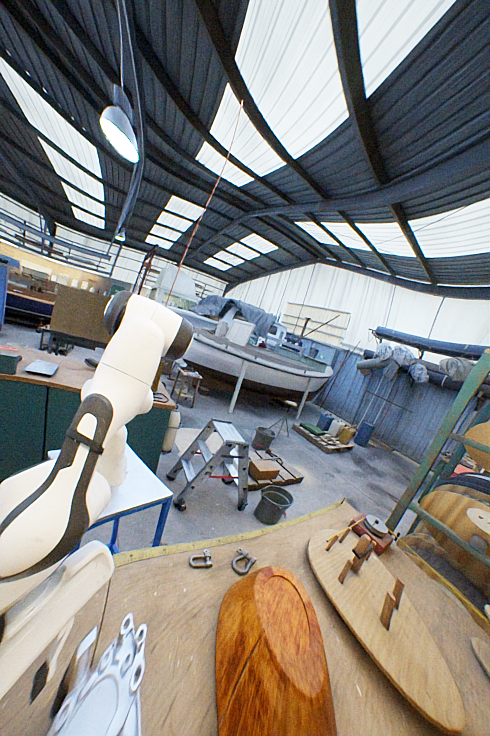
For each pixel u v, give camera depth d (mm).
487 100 2422
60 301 2466
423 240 4175
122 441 721
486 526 832
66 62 4690
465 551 862
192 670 405
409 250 4701
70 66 4528
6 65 5257
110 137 2926
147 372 399
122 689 309
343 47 2298
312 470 3350
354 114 2586
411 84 2426
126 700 305
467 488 1007
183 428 3441
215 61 3001
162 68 3469
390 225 4201
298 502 2427
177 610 453
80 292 2570
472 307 4817
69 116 5426
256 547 692
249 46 2720
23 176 7729
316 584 604
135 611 434
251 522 1919
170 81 3535
